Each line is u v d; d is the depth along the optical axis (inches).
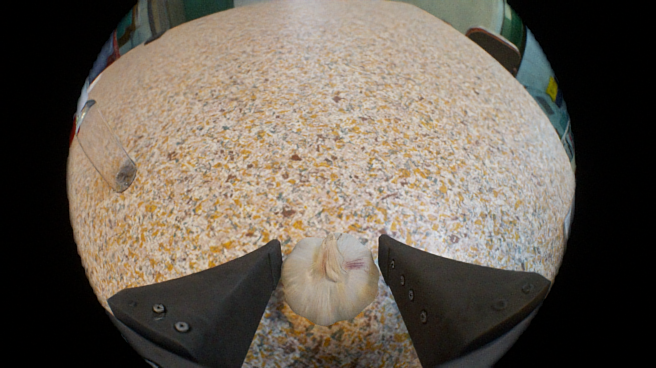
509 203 6.28
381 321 4.55
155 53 13.92
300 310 3.70
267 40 12.65
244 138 7.68
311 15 15.97
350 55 11.31
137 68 12.69
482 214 6.09
